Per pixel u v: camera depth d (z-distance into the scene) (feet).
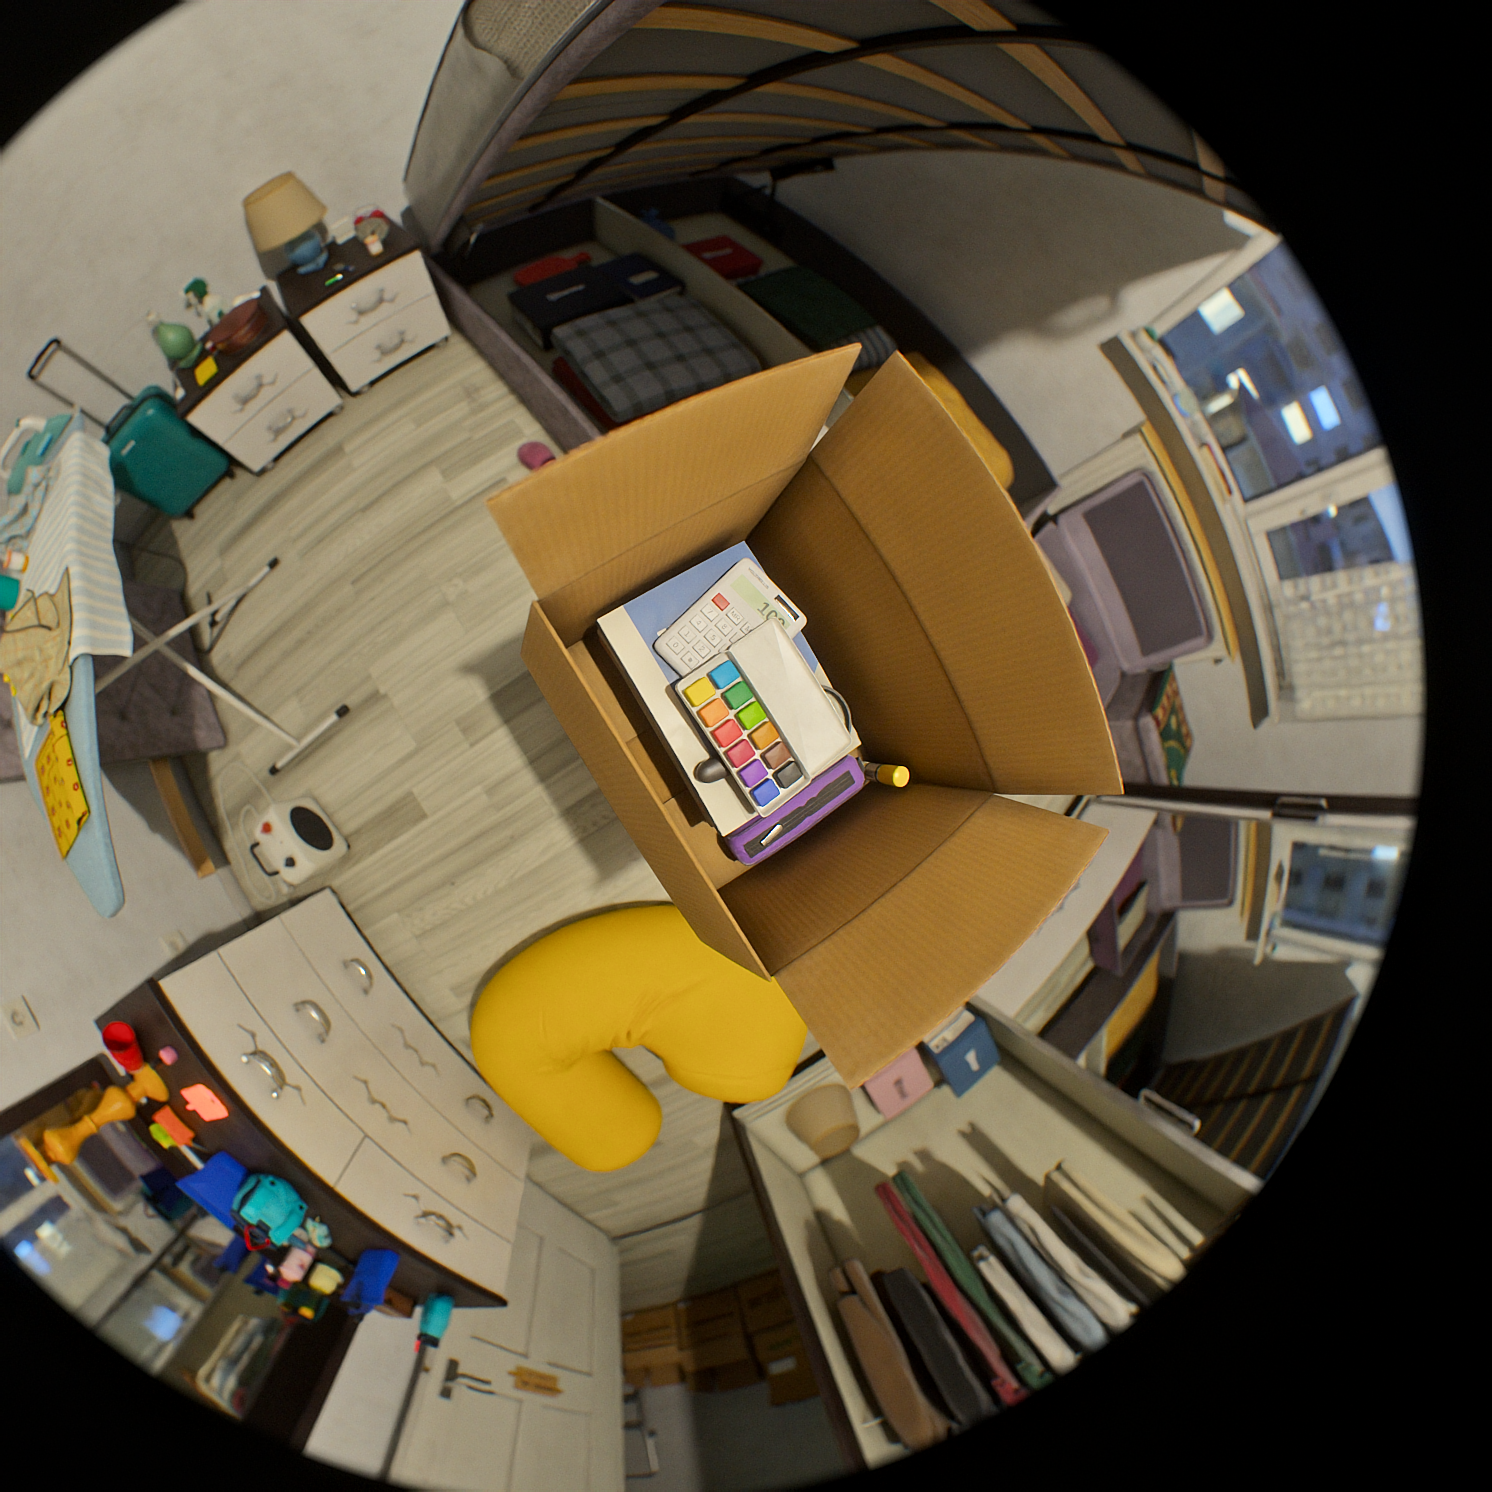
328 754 4.143
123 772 3.133
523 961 3.385
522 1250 2.599
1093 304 1.678
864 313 3.738
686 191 3.921
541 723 4.168
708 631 1.533
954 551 0.912
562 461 0.711
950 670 1.116
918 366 3.645
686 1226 3.683
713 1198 3.739
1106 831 0.669
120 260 1.204
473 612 4.234
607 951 3.168
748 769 1.457
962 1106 2.955
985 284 2.726
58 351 1.364
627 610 1.593
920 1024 0.670
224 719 4.162
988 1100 2.757
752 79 0.747
